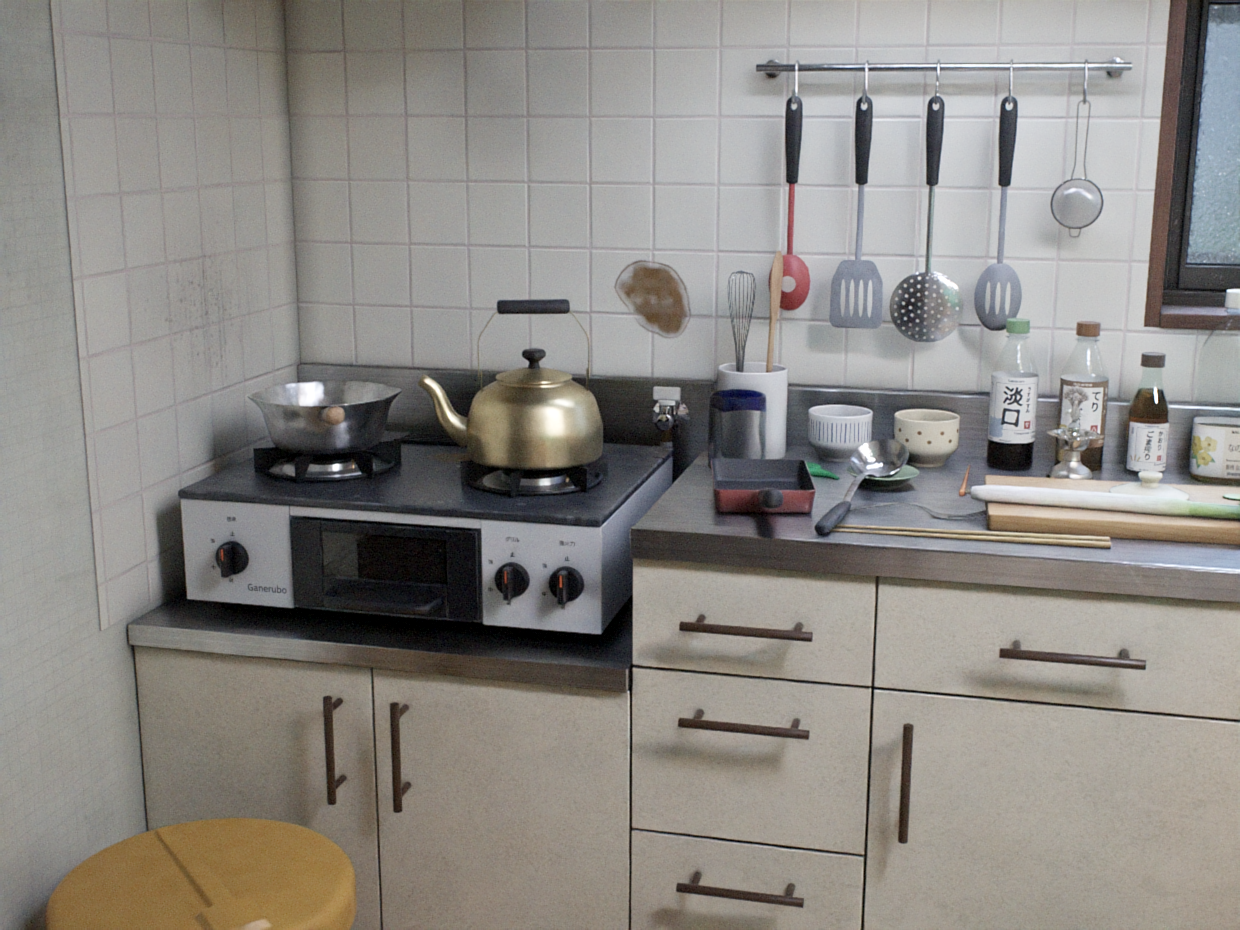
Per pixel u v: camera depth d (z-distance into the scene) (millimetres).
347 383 2231
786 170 2179
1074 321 2187
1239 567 1677
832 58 2187
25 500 1809
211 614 2075
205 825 1941
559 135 2309
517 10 2282
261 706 2026
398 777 1950
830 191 2229
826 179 2227
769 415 2185
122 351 1988
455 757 1972
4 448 1765
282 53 2376
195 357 2170
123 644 2035
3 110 1728
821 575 1798
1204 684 1717
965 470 2148
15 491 1789
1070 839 1796
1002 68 2098
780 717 1850
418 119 2357
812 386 2298
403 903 2041
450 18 2309
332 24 2356
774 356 2304
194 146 2134
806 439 2297
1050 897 1818
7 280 1753
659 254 2312
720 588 1832
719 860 1913
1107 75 2103
